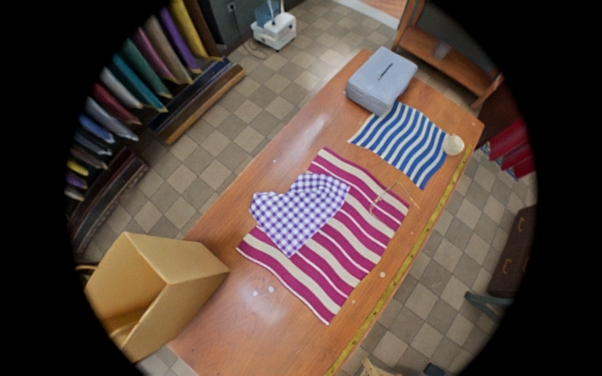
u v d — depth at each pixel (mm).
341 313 557
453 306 1342
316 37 2018
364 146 691
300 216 627
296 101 1789
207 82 1753
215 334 539
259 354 527
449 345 1267
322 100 742
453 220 1509
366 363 1185
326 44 1988
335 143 695
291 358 525
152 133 1713
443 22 1672
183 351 524
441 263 1425
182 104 1688
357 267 589
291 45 1983
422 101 746
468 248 1451
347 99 744
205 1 1002
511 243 1339
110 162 1521
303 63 1912
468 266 1415
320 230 617
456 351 1251
